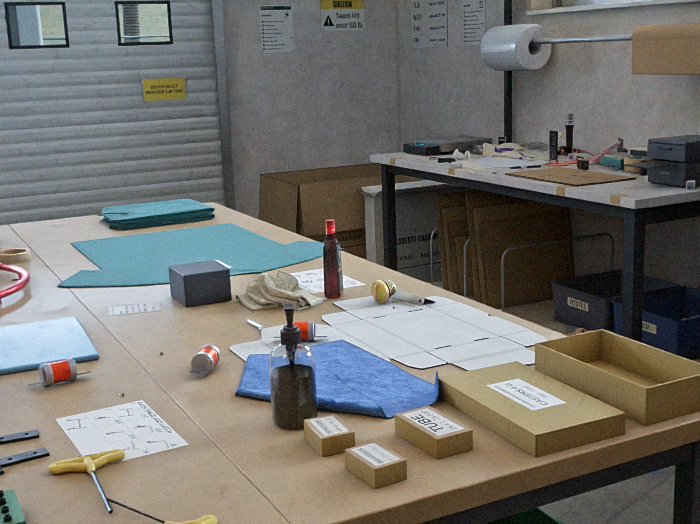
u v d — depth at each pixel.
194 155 5.389
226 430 1.397
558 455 1.270
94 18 5.017
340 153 5.870
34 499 1.199
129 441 1.369
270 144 5.644
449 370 1.621
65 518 1.146
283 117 5.651
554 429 1.274
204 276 2.096
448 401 1.466
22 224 3.255
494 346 1.731
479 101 5.210
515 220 4.314
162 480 1.240
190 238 2.865
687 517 1.460
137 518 1.140
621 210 3.185
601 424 1.306
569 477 1.274
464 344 1.750
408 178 5.197
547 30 4.618
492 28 4.682
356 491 1.188
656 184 3.352
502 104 5.025
